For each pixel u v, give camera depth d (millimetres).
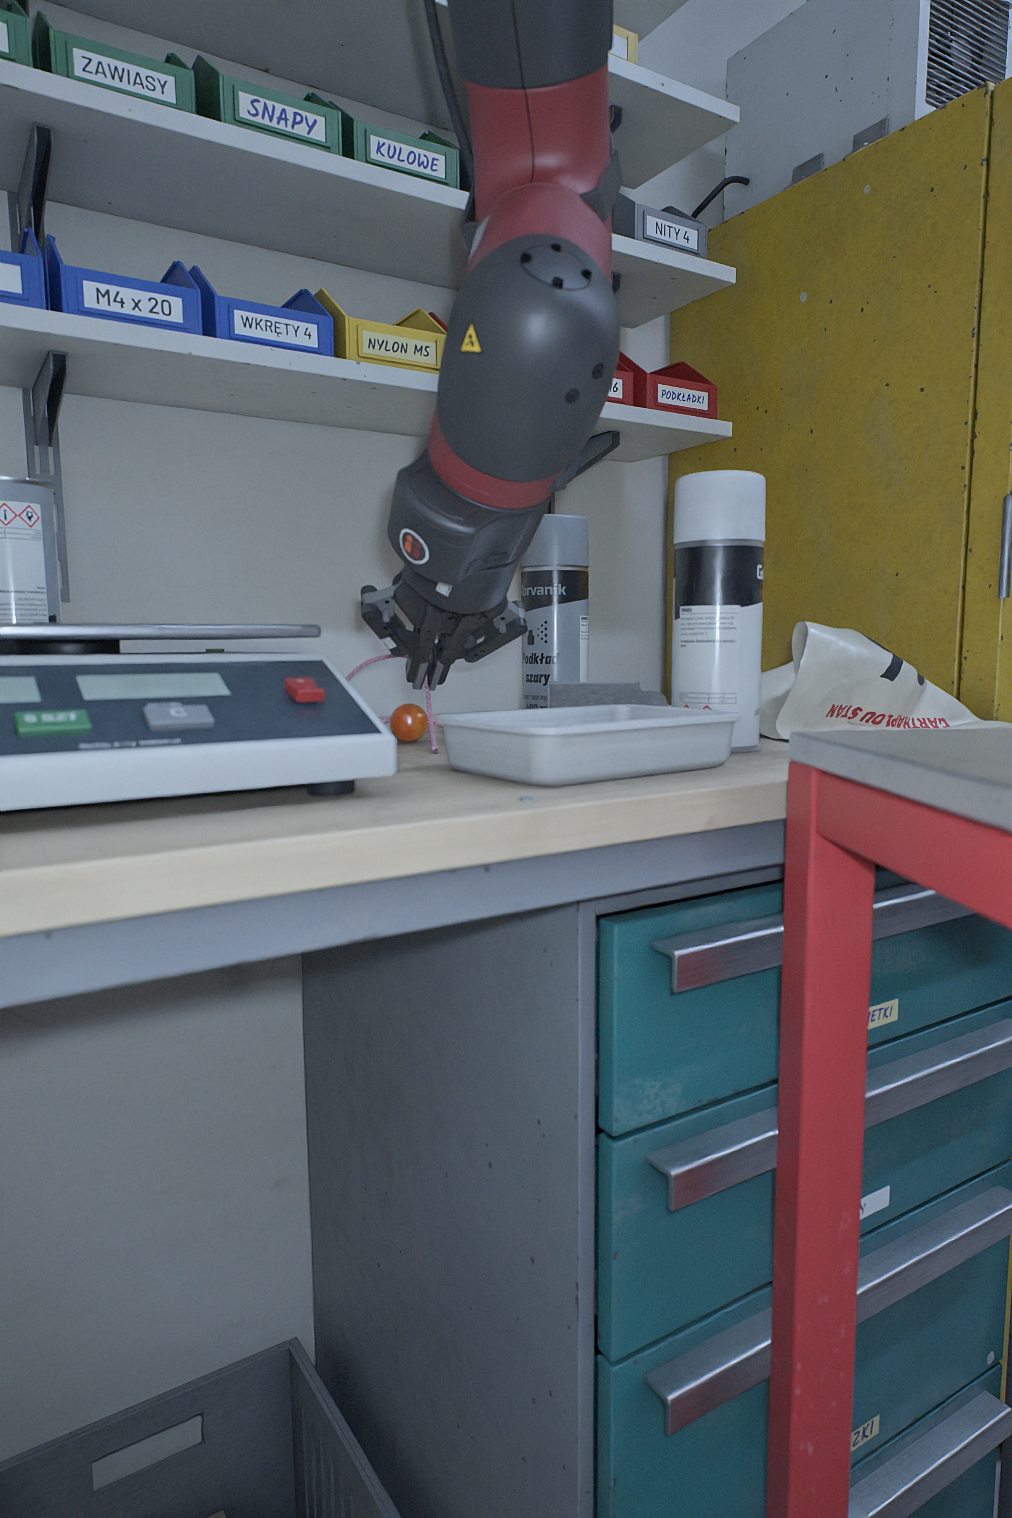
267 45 866
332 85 929
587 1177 564
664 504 1240
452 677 1099
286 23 836
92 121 699
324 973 911
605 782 543
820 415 1013
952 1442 760
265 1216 1046
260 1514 963
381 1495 795
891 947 676
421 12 822
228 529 946
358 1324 903
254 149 744
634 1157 563
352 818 436
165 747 434
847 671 762
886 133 942
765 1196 630
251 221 864
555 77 500
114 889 359
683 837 526
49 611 691
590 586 1190
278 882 393
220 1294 1027
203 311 776
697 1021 579
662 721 556
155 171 773
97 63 690
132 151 741
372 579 1033
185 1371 1016
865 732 509
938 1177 739
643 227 951
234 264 922
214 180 788
